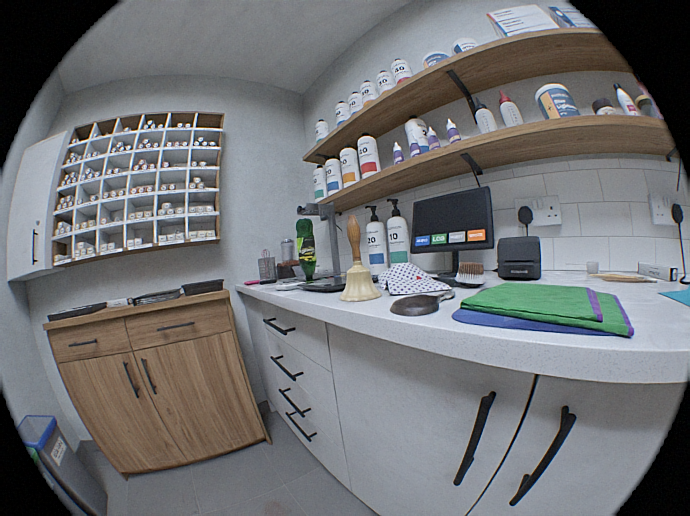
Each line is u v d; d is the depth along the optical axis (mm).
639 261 162
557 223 372
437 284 378
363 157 758
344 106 832
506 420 161
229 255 1092
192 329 717
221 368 789
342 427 461
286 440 957
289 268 1128
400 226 756
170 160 775
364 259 1068
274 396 1004
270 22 520
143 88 529
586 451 64
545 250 435
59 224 316
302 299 437
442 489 226
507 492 132
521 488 97
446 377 229
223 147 1001
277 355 771
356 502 548
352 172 847
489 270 595
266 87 1104
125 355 511
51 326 242
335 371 437
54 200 266
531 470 116
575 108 162
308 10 478
